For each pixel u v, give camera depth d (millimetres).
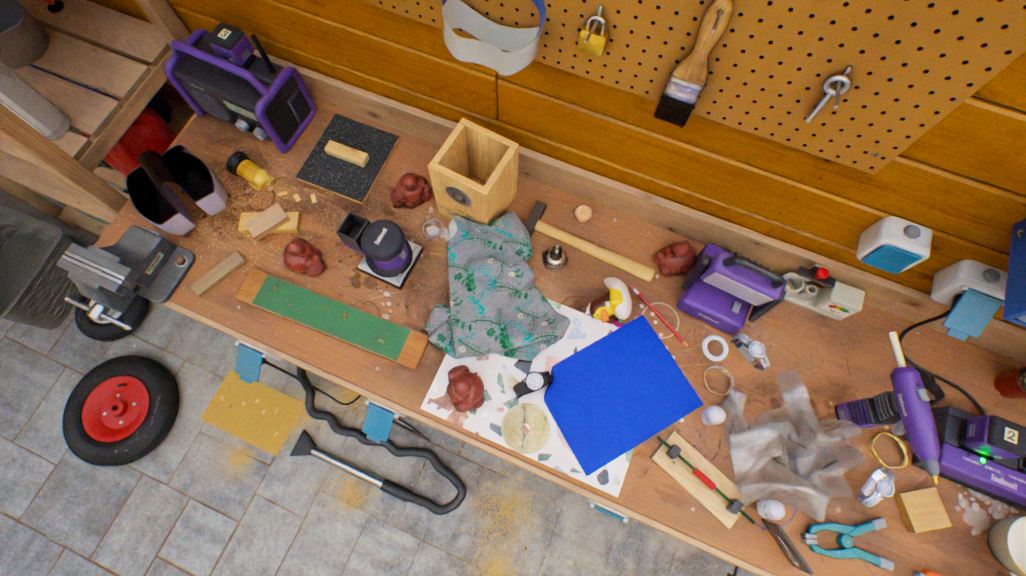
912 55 625
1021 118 664
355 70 1174
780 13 645
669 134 943
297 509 1822
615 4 727
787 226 1041
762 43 690
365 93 1206
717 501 981
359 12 991
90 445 1816
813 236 1034
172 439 1902
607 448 1023
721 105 807
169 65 1147
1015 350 1053
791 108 760
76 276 1017
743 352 1086
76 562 1768
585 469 1009
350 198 1204
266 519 1811
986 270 896
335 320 1094
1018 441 890
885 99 689
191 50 1097
